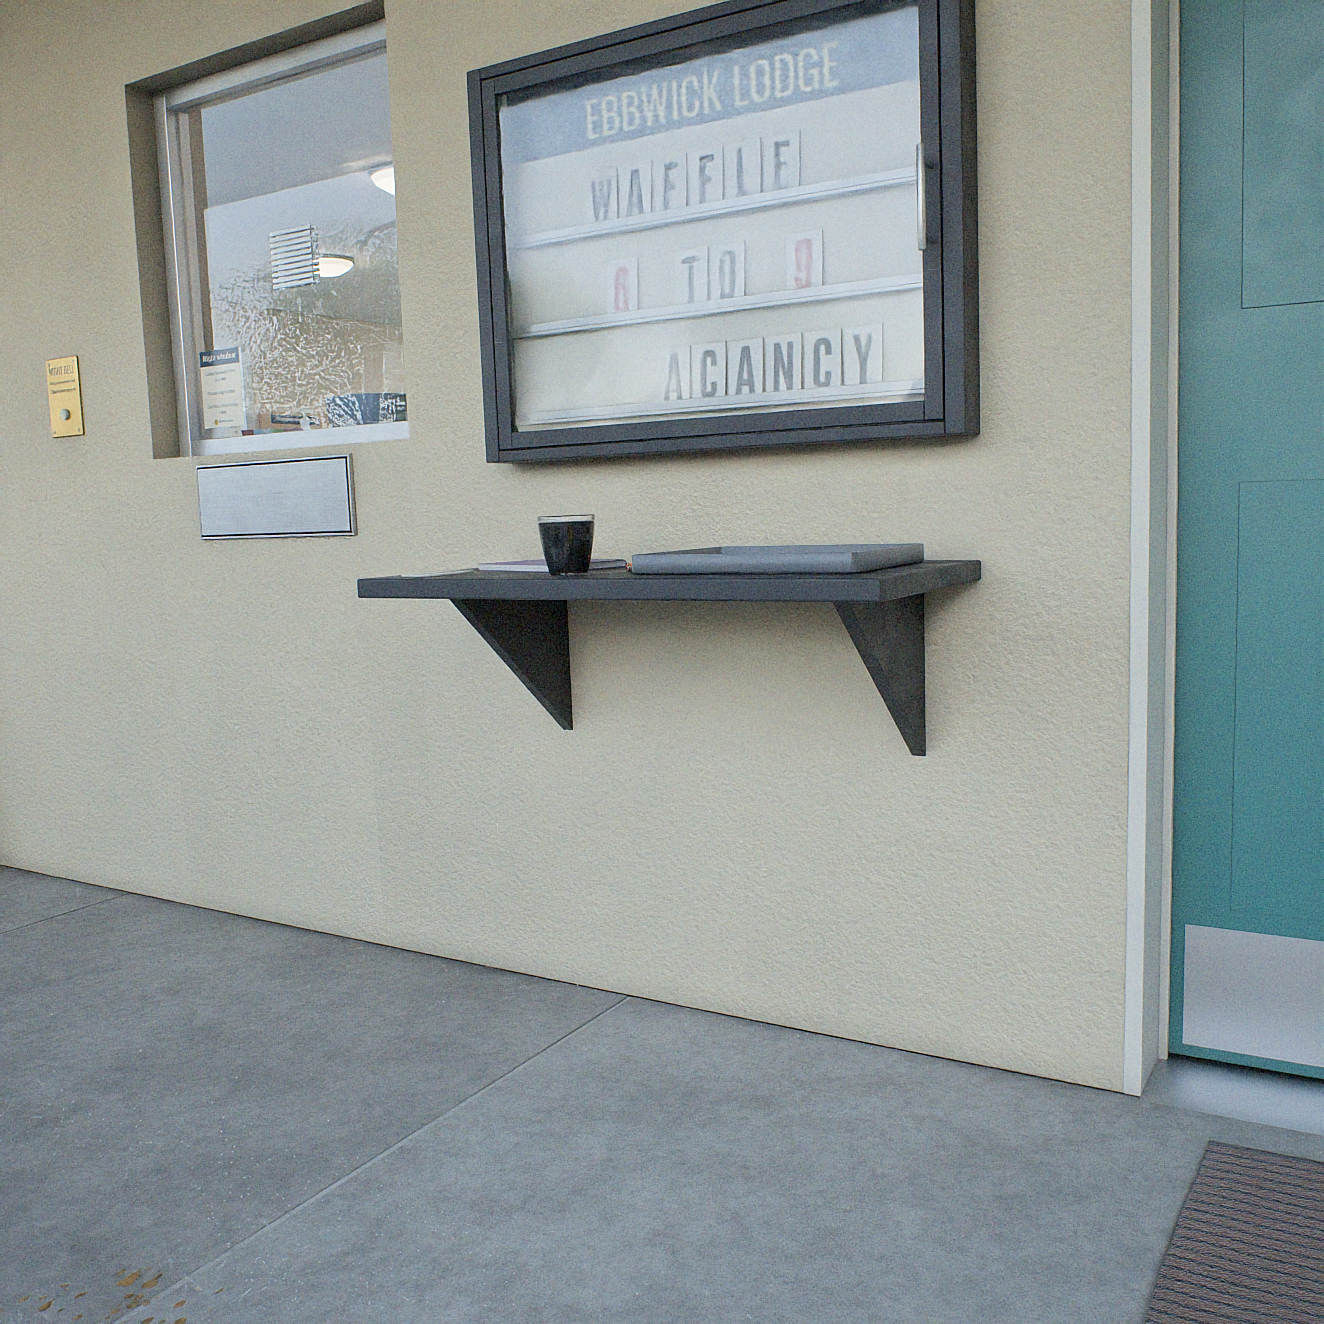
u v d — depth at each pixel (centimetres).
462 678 237.8
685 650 211.4
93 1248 151.5
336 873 262.6
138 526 282.0
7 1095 193.7
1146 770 174.6
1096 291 170.2
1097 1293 136.2
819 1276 141.5
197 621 275.5
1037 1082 186.4
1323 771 176.0
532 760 231.5
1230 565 179.1
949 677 188.1
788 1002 209.7
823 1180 161.7
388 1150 173.9
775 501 199.3
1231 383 176.0
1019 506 179.4
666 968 221.8
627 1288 140.6
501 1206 158.4
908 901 196.1
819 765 201.2
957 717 188.2
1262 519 176.0
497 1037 210.0
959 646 186.7
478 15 216.8
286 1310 138.5
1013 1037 190.0
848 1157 167.2
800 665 200.7
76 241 281.1
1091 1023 183.4
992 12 172.5
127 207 270.6
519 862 236.2
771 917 209.3
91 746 301.8
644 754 218.4
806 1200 157.2
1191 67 173.3
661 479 209.6
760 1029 209.4
